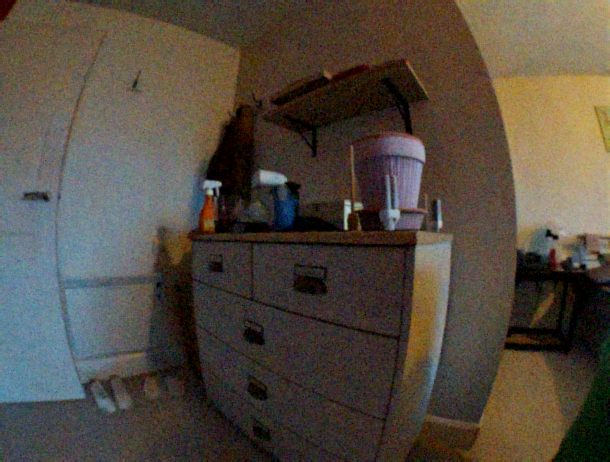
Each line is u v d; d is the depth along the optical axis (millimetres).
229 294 769
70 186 877
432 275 493
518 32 854
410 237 379
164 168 1309
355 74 686
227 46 1541
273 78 1336
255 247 670
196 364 1220
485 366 602
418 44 730
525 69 1210
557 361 865
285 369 595
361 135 949
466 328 670
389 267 416
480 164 641
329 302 503
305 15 1153
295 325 569
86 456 393
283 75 1274
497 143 591
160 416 808
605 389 131
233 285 750
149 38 1062
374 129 907
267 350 643
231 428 833
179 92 1319
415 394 495
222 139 1605
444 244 603
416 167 476
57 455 311
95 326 913
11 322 489
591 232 1030
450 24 612
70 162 860
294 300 571
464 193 687
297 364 566
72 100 688
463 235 694
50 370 605
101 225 1033
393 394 394
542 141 1324
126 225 1148
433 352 596
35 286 622
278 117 988
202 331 935
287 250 586
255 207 883
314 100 842
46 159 644
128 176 1141
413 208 461
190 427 787
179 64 1278
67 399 633
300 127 1097
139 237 1209
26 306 569
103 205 1038
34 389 502
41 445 300
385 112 869
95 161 977
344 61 984
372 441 411
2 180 468
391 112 852
